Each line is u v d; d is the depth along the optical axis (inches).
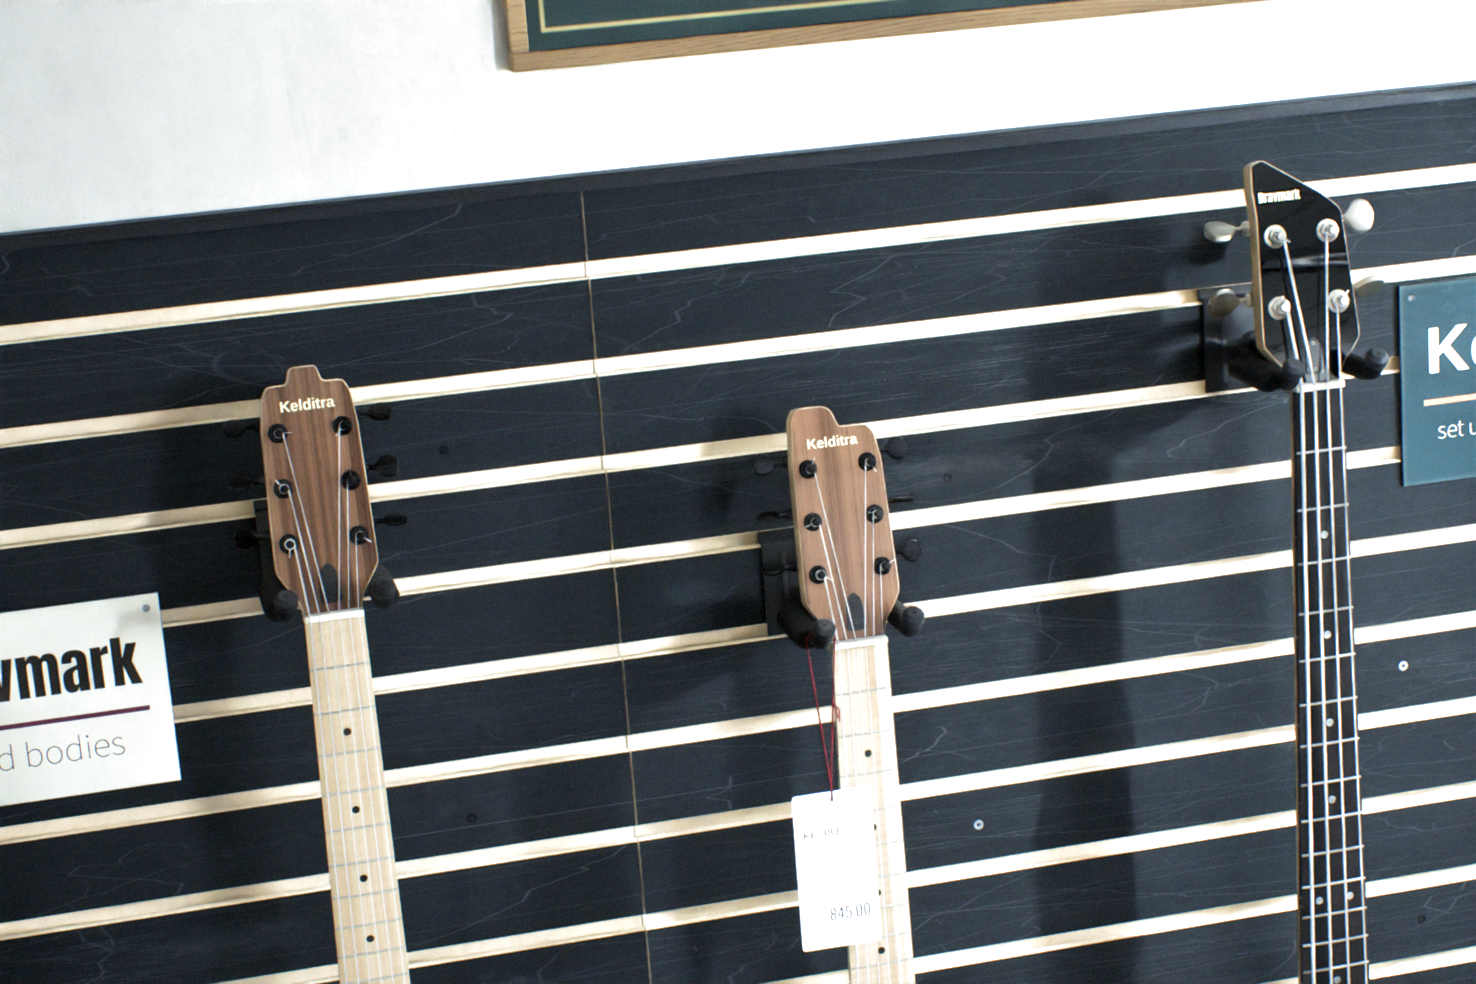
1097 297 89.77
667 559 88.23
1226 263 90.56
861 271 87.76
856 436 84.89
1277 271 86.39
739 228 86.56
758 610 89.28
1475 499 94.41
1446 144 91.49
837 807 85.05
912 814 91.98
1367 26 90.81
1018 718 92.16
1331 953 90.45
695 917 91.54
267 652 85.86
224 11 82.38
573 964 90.30
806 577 84.62
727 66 86.19
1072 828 93.44
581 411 86.59
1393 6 90.88
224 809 86.61
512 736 88.24
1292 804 95.18
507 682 87.83
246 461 84.50
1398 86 91.49
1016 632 91.51
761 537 89.05
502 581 87.13
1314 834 89.73
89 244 82.12
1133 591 92.18
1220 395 91.46
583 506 87.23
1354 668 88.87
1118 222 89.41
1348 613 88.42
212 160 83.18
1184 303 91.10
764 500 88.57
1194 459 91.71
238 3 82.42
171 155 82.87
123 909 87.04
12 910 85.66
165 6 81.96
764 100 86.68
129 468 83.73
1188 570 93.09
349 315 84.32
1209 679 93.48
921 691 91.16
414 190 84.52
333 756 81.69
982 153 87.88
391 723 87.23
